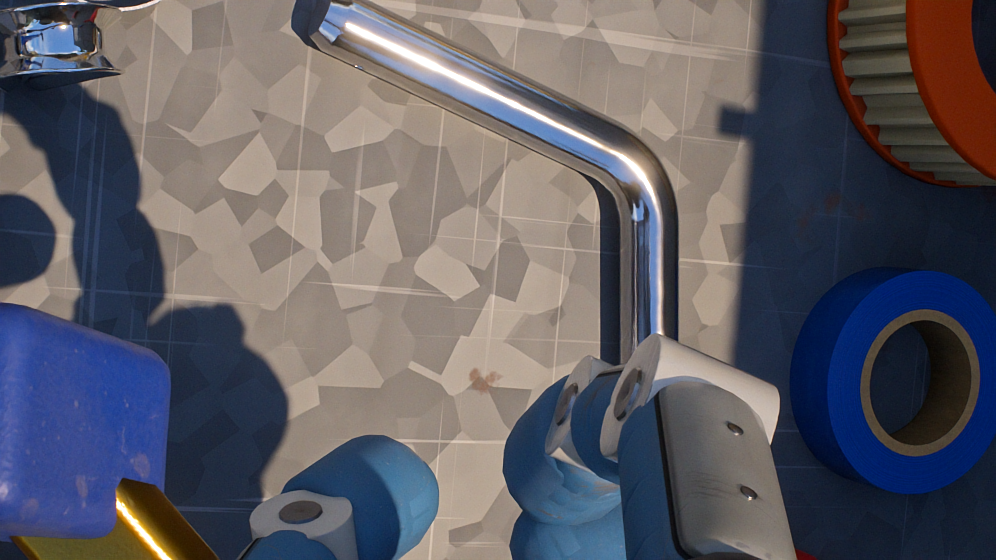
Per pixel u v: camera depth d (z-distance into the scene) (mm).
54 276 427
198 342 442
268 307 448
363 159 455
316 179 451
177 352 440
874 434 498
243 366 447
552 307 478
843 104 509
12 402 144
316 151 450
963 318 507
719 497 206
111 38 429
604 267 483
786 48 500
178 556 159
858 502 520
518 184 472
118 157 431
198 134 438
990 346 511
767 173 501
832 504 517
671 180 489
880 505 523
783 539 204
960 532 535
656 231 471
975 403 511
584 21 476
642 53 483
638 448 224
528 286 475
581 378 272
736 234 498
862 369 495
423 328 464
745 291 500
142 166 434
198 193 439
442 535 470
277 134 446
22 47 380
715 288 497
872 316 495
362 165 455
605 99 480
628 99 483
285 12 445
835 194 510
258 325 448
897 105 492
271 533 278
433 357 466
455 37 462
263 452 450
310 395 454
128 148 432
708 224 494
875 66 488
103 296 432
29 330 147
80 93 427
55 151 425
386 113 457
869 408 496
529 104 454
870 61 489
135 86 432
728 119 495
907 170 513
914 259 522
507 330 474
